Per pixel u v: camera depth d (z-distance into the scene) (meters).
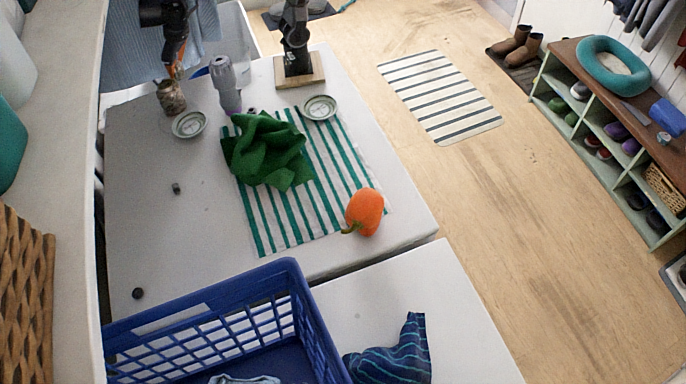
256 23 2.968
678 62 1.597
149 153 0.947
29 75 0.461
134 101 1.062
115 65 1.082
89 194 0.375
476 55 2.696
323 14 3.002
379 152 0.932
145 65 1.140
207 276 0.762
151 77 1.179
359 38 2.811
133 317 0.465
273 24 2.940
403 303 0.728
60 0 0.627
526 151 2.192
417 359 0.630
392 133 2.277
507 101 2.427
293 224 0.826
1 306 0.233
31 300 0.271
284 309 0.725
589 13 2.111
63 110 0.442
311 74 1.073
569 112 2.215
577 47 1.930
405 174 0.895
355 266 0.805
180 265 0.776
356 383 0.620
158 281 0.755
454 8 3.061
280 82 1.057
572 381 1.475
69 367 0.270
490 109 2.373
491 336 0.684
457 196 2.028
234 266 0.775
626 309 1.637
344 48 2.743
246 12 3.073
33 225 0.346
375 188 0.873
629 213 1.867
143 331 0.697
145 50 1.106
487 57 2.685
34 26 0.579
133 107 1.047
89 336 0.286
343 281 0.755
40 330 0.268
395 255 0.840
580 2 2.143
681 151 1.597
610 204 1.975
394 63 2.627
